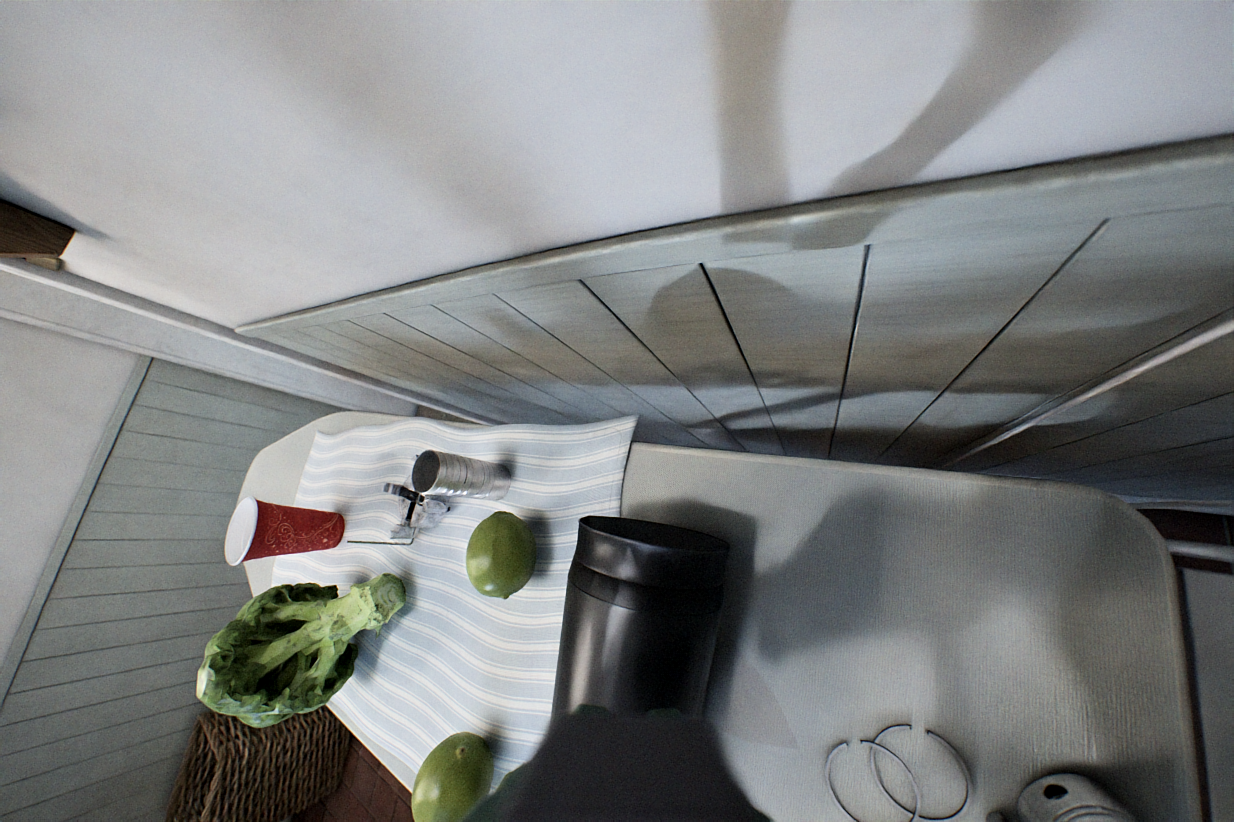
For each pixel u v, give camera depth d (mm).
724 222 194
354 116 169
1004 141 129
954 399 367
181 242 329
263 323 537
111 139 205
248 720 299
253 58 146
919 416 443
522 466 368
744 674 233
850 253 197
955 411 400
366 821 1377
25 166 244
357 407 1705
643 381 507
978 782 170
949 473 216
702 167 170
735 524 264
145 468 1202
